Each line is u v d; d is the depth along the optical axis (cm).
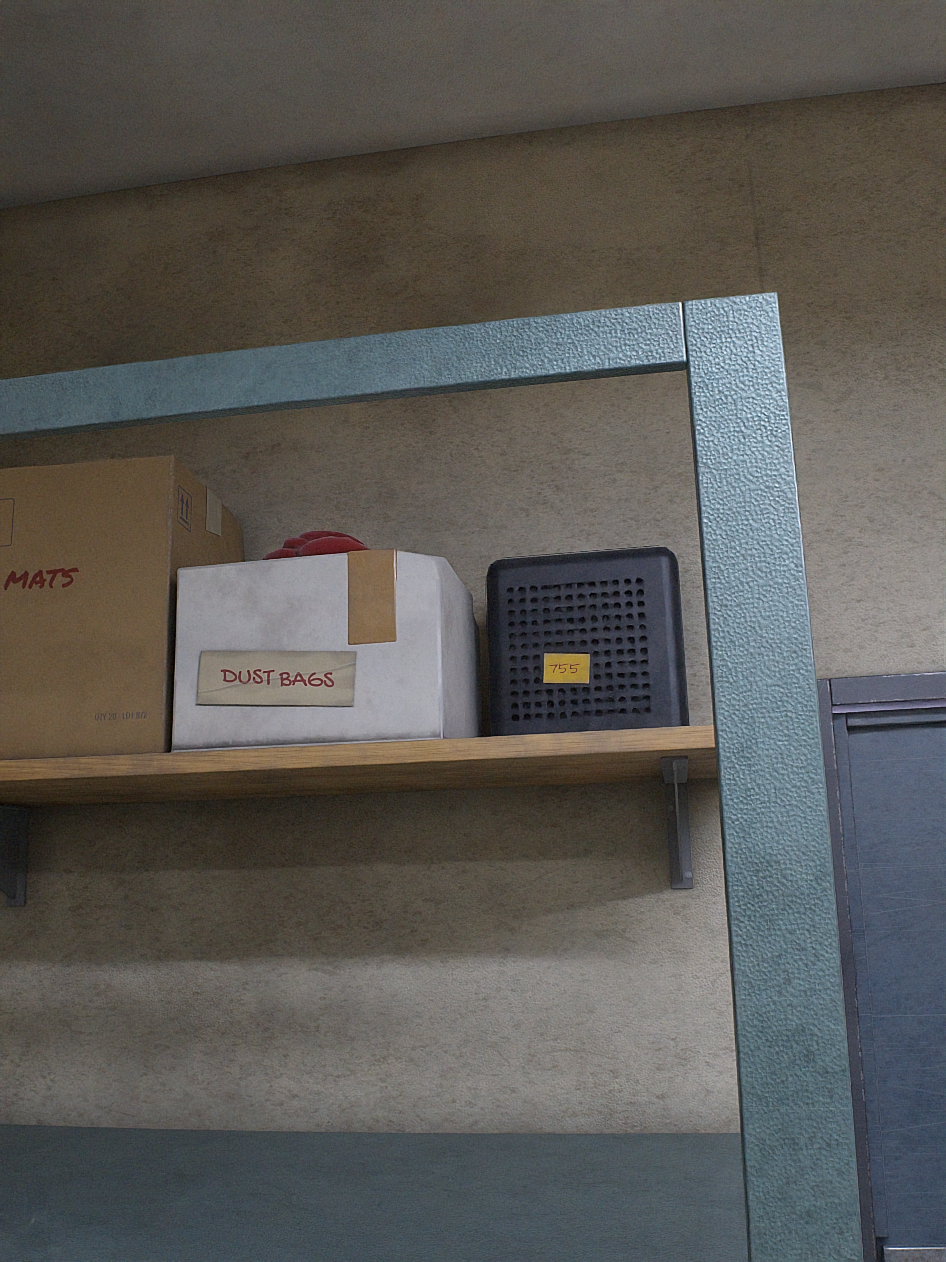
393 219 146.0
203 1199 95.3
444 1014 124.1
